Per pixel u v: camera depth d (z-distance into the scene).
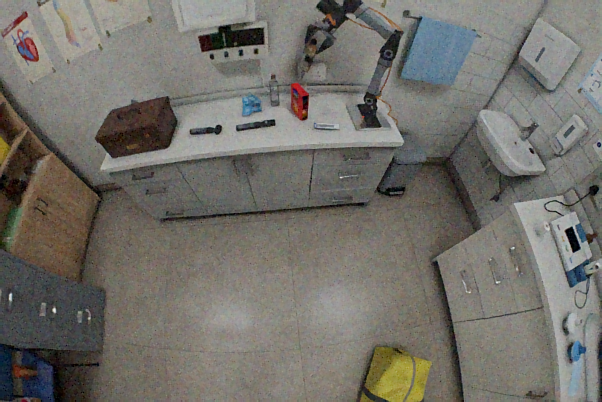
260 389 1.097
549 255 0.640
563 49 0.540
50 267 0.993
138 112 0.880
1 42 0.349
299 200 1.513
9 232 0.729
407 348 1.230
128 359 1.084
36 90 0.729
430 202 1.783
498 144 0.986
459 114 1.454
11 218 0.778
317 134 1.055
